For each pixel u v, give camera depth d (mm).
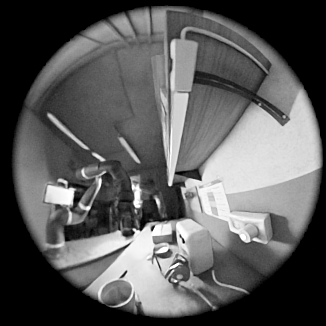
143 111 1229
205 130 209
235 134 198
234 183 227
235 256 120
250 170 157
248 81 63
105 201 2689
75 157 1692
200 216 566
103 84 599
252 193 145
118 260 181
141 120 1400
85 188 1960
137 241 415
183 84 81
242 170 189
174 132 177
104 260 453
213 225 352
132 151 2225
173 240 419
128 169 3517
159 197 899
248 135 149
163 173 3623
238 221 149
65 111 579
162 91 236
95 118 1026
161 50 396
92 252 199
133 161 2886
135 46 298
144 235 528
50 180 322
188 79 74
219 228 289
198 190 601
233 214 185
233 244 163
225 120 173
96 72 408
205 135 231
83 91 527
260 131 108
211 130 211
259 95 74
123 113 1158
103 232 1421
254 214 114
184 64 54
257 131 117
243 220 131
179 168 492
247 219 118
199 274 105
